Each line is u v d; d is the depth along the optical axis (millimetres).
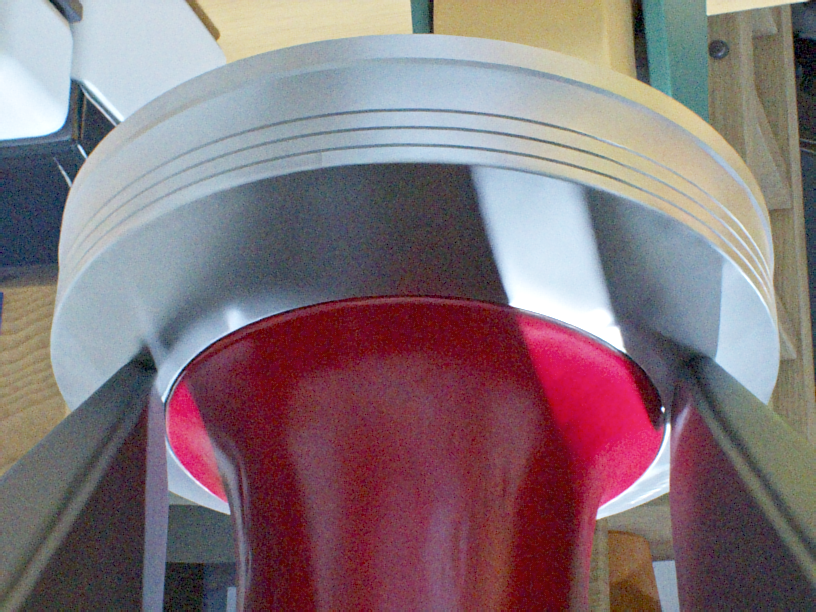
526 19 499
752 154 1765
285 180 126
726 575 121
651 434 143
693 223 131
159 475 139
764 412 126
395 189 125
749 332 140
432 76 128
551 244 128
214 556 1238
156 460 137
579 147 128
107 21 587
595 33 492
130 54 604
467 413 131
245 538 135
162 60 632
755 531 113
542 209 127
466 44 130
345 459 130
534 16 499
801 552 104
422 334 130
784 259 2037
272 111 129
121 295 135
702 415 127
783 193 2010
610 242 129
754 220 141
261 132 128
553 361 133
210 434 140
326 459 131
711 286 134
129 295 135
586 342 133
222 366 135
